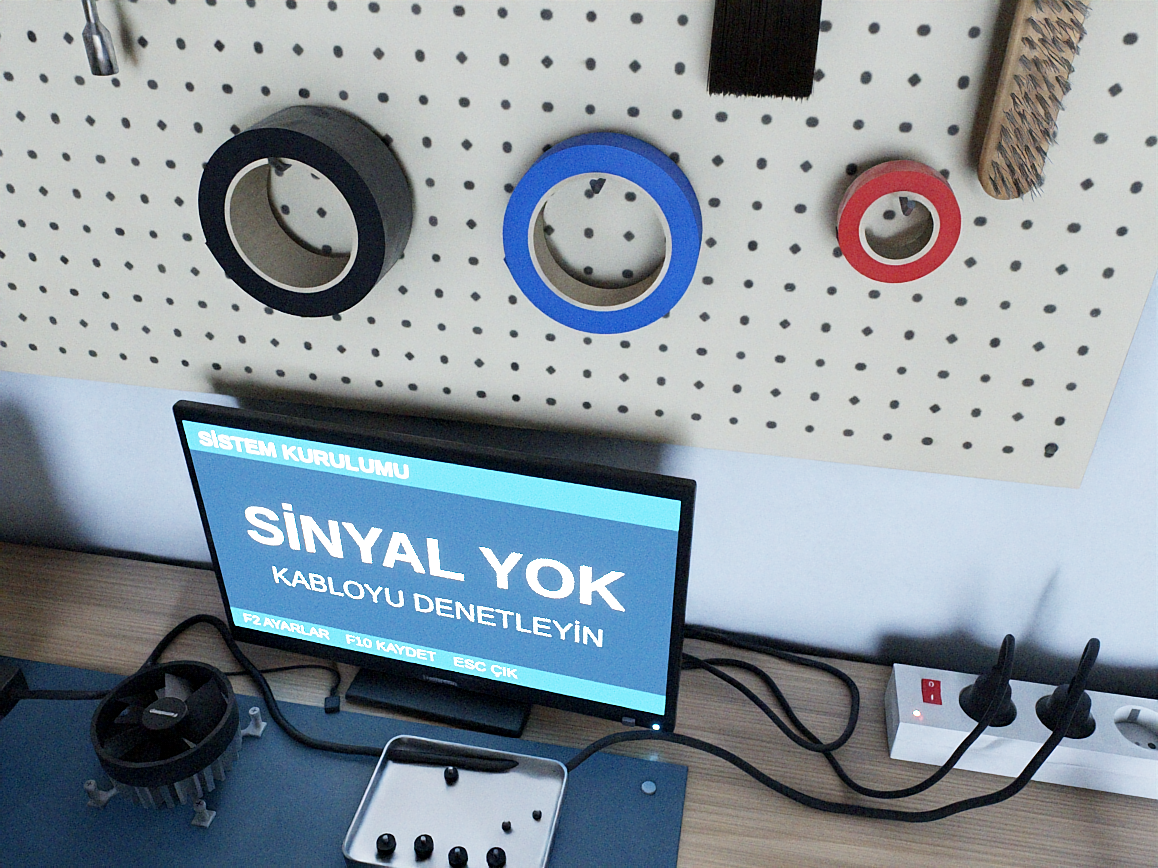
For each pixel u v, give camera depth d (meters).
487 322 0.657
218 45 0.588
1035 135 0.488
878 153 0.549
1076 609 0.733
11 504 0.896
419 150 0.600
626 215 0.597
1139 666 0.750
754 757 0.706
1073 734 0.676
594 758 0.702
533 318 0.648
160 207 0.657
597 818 0.661
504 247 0.568
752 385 0.644
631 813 0.664
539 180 0.542
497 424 0.701
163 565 0.877
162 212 0.659
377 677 0.758
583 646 0.682
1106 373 0.593
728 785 0.687
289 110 0.578
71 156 0.649
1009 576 0.728
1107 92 0.510
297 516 0.687
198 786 0.653
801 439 0.659
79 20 0.597
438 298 0.654
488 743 0.712
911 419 0.635
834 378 0.630
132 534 0.887
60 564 0.878
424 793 0.672
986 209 0.554
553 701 0.721
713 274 0.607
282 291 0.599
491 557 0.659
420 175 0.609
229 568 0.736
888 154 0.548
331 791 0.678
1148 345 0.614
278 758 0.701
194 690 0.698
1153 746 0.689
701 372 0.646
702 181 0.577
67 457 0.849
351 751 0.698
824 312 0.607
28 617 0.822
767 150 0.560
